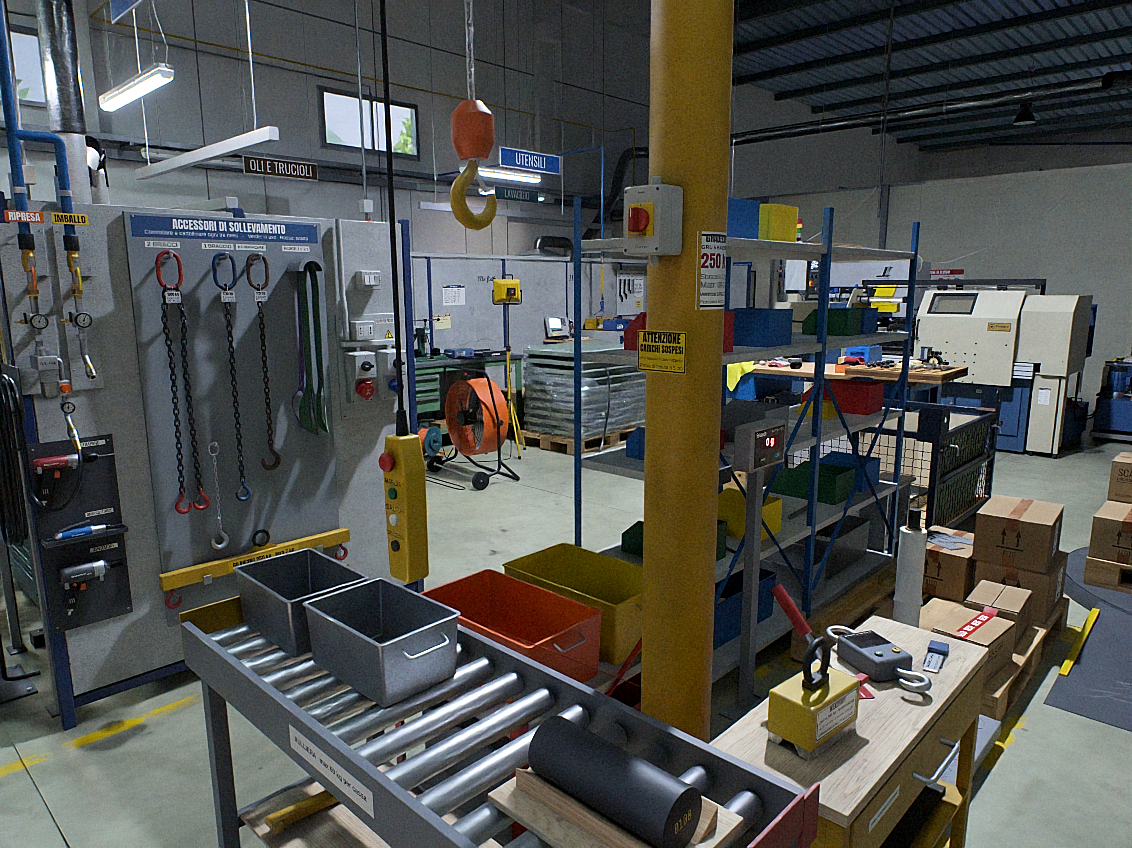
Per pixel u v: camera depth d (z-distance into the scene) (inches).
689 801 43.91
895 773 55.04
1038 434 276.91
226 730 72.27
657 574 67.67
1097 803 92.07
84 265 102.62
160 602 115.58
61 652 106.53
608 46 538.32
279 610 68.64
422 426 276.35
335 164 389.08
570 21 508.84
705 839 44.91
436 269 313.57
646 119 578.30
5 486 96.39
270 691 60.85
